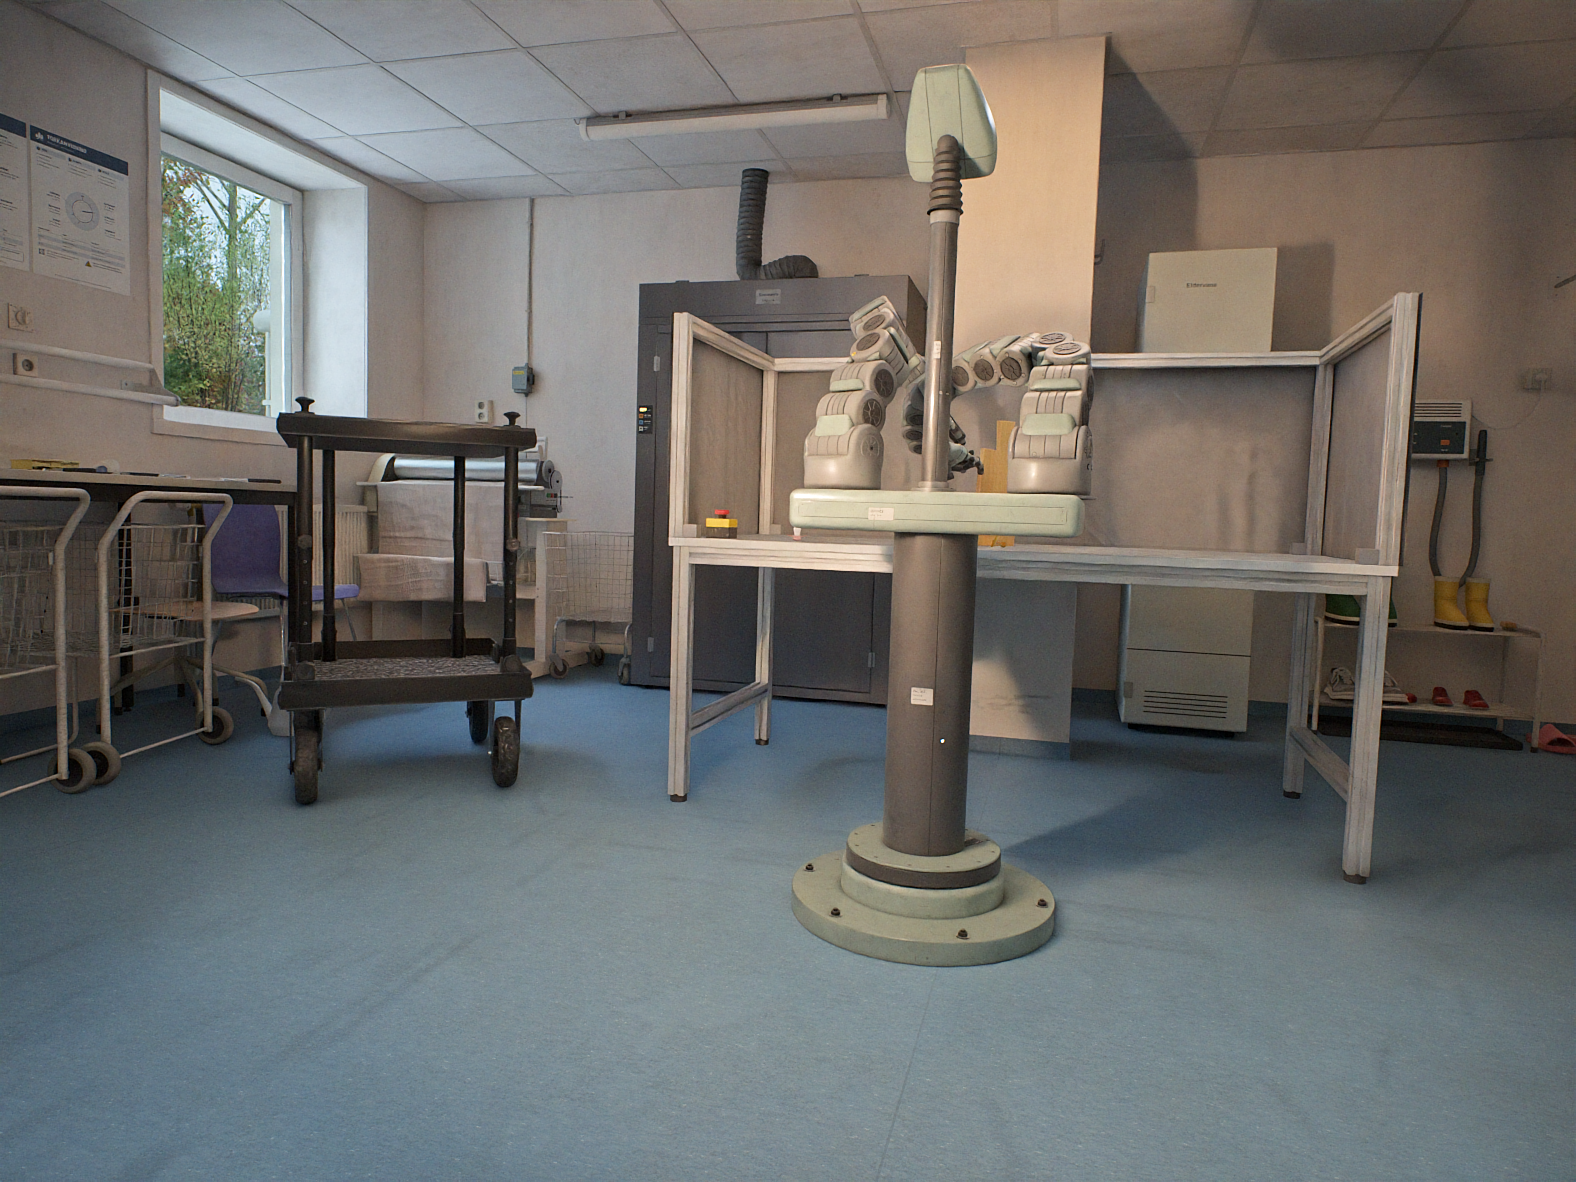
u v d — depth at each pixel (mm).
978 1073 1467
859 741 3610
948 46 3361
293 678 2921
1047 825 2679
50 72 3367
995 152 1933
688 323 2686
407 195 5168
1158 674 3865
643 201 4987
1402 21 3102
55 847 2276
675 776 2790
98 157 3542
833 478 2051
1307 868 2404
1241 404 3060
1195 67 3456
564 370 5156
